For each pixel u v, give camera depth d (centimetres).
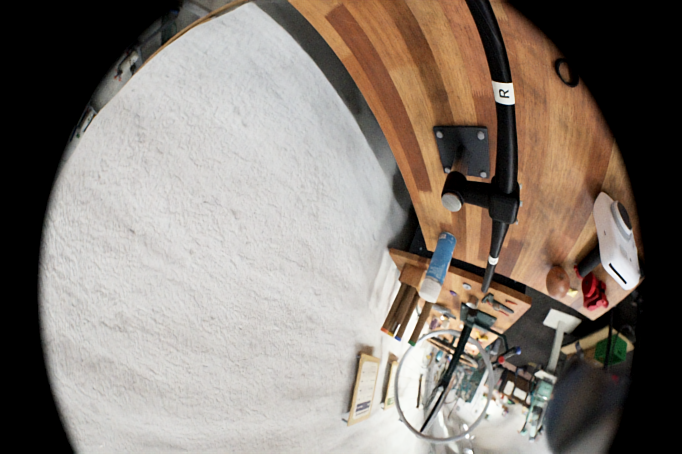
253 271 42.6
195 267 31.0
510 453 269.7
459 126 18.7
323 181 54.1
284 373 51.9
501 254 36.5
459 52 8.2
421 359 228.9
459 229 41.7
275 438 45.8
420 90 17.4
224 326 37.4
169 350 25.4
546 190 14.4
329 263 63.8
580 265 13.9
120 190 13.0
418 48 10.8
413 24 7.5
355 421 76.2
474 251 44.5
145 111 11.0
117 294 15.8
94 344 9.6
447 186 20.8
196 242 30.3
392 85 18.9
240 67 23.1
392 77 17.5
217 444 30.4
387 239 93.1
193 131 22.8
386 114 25.2
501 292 49.9
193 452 24.0
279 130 38.2
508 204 14.7
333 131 50.8
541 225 20.0
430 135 24.3
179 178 23.8
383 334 109.1
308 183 50.1
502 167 12.3
